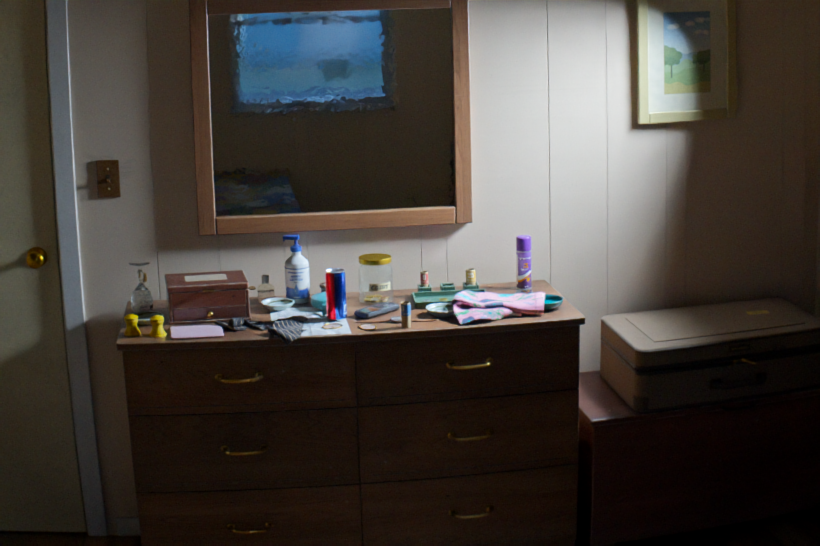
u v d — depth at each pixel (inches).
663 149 154.93
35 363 144.59
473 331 132.99
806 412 139.86
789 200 157.77
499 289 148.48
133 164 145.62
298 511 131.35
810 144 157.94
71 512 145.66
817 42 157.61
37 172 144.06
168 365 128.84
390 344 132.21
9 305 143.96
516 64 151.84
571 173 153.29
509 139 152.01
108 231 145.41
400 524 133.06
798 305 158.56
